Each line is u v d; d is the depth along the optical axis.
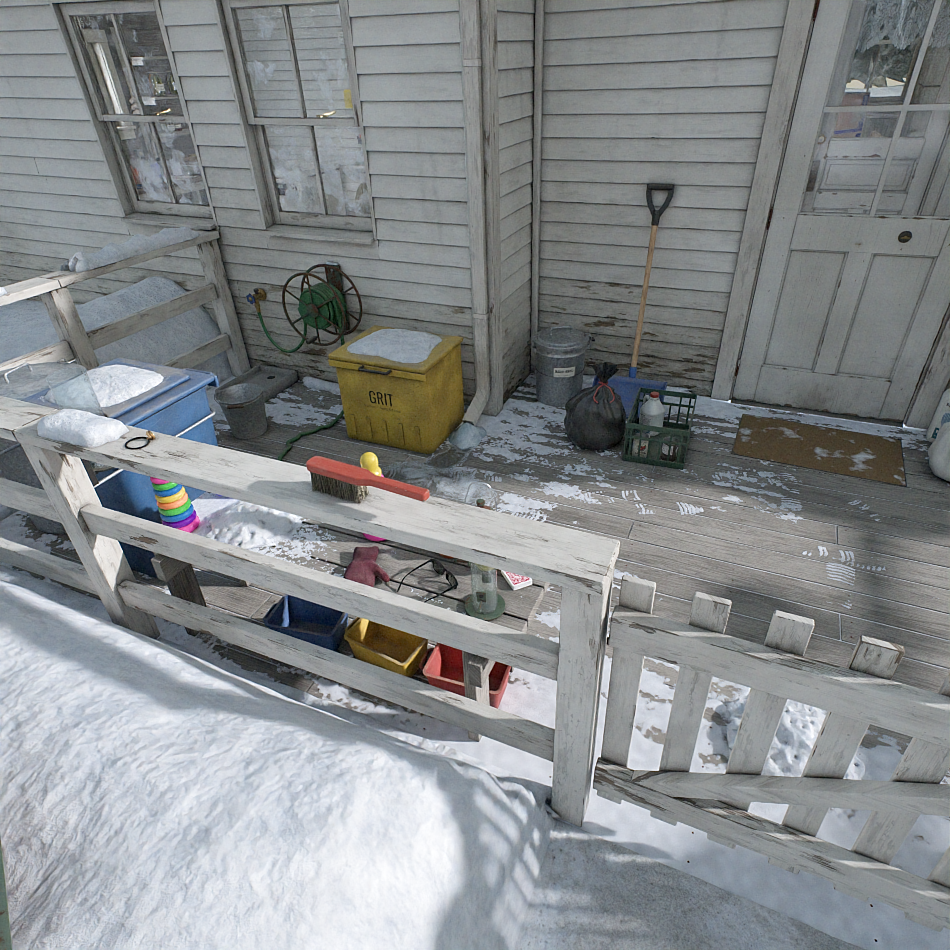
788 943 1.493
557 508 2.921
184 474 1.560
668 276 3.534
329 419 3.715
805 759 1.803
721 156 3.141
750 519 2.809
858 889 1.431
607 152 3.333
